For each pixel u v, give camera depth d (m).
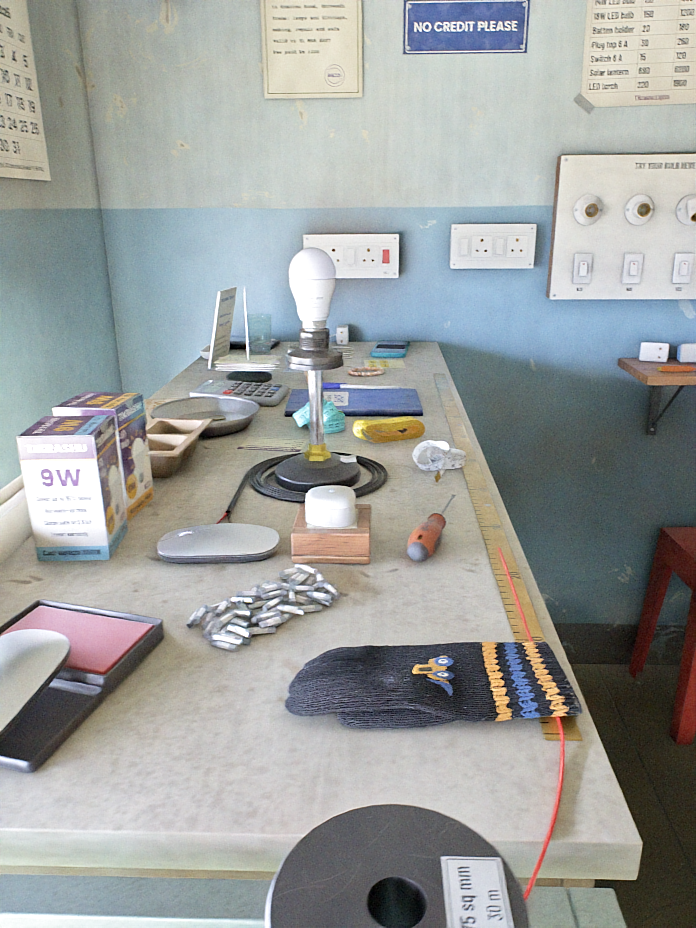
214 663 0.504
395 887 0.276
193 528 0.671
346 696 0.442
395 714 0.441
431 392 1.238
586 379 1.744
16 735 0.432
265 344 1.609
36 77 1.336
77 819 0.376
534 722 0.445
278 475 0.825
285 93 1.549
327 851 0.285
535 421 1.783
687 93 1.530
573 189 1.560
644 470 1.817
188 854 0.372
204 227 1.654
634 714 1.813
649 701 1.860
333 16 1.498
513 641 0.528
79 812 0.380
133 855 0.374
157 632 0.521
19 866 0.395
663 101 1.536
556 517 1.868
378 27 1.508
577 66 1.521
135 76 1.554
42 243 1.363
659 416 1.712
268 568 0.637
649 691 1.898
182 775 0.405
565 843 0.362
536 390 1.757
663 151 1.570
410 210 1.627
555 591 1.940
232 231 1.655
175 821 0.374
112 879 0.349
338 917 0.258
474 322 1.707
